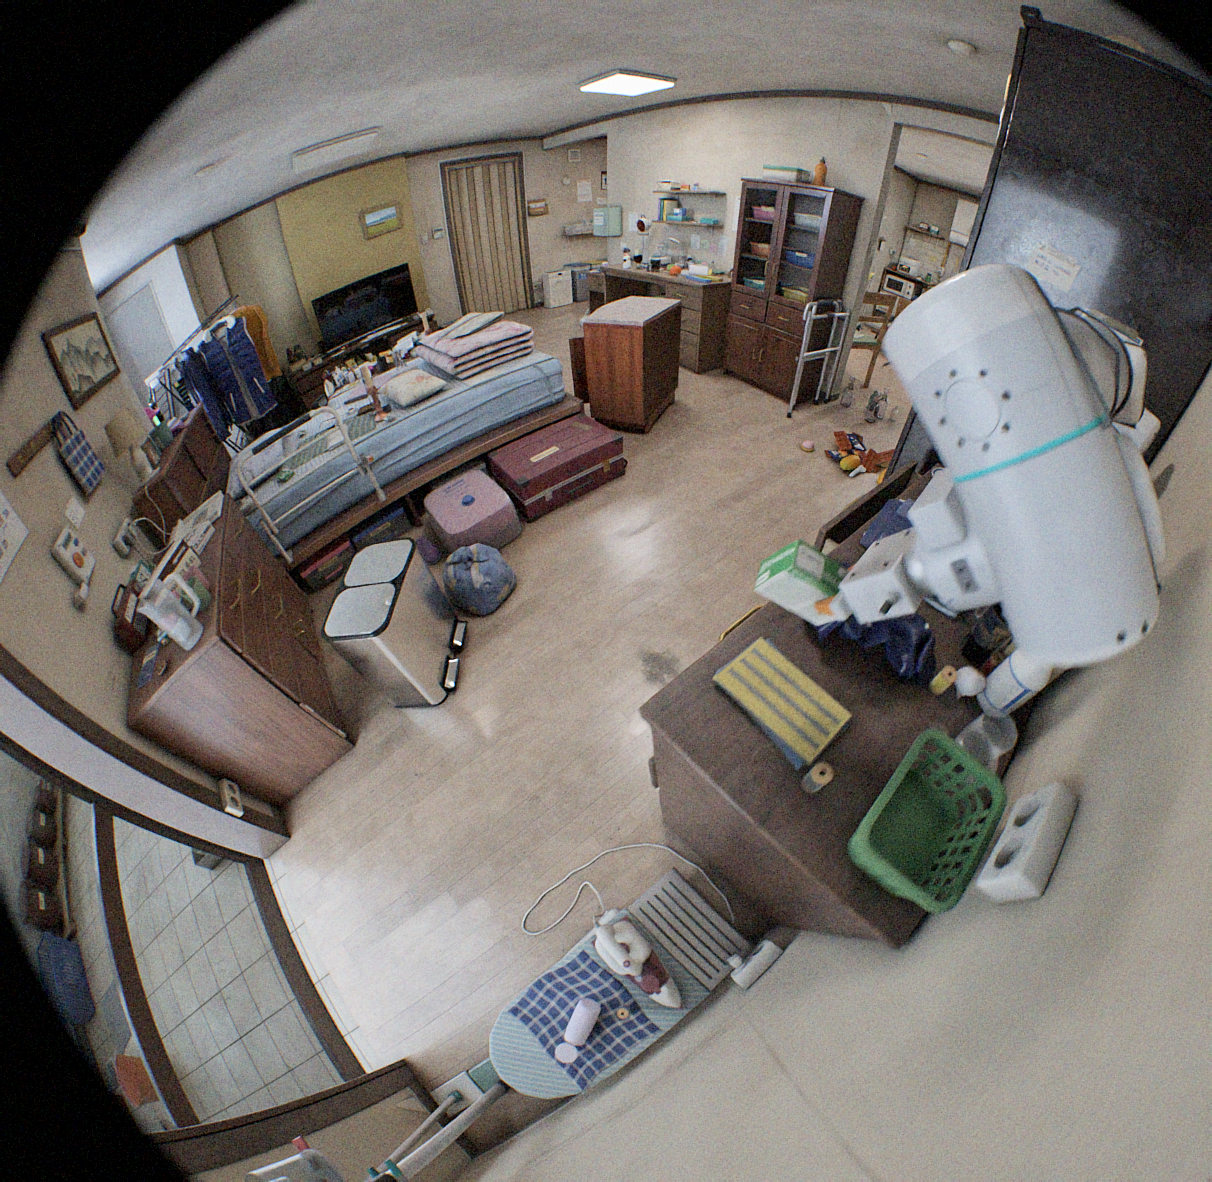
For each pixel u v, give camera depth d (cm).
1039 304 12.8
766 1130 25.1
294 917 84.5
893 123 121.5
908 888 36.3
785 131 160.9
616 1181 25.9
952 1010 24.7
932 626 68.7
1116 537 14.6
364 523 168.8
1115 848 22.4
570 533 190.5
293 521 136.2
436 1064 70.2
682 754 53.8
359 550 117.8
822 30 55.6
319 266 210.4
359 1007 74.3
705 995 80.0
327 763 116.2
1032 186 42.3
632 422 233.5
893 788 42.5
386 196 206.1
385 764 122.5
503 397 185.6
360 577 110.9
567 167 309.8
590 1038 71.1
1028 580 18.4
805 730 55.1
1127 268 39.9
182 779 59.9
